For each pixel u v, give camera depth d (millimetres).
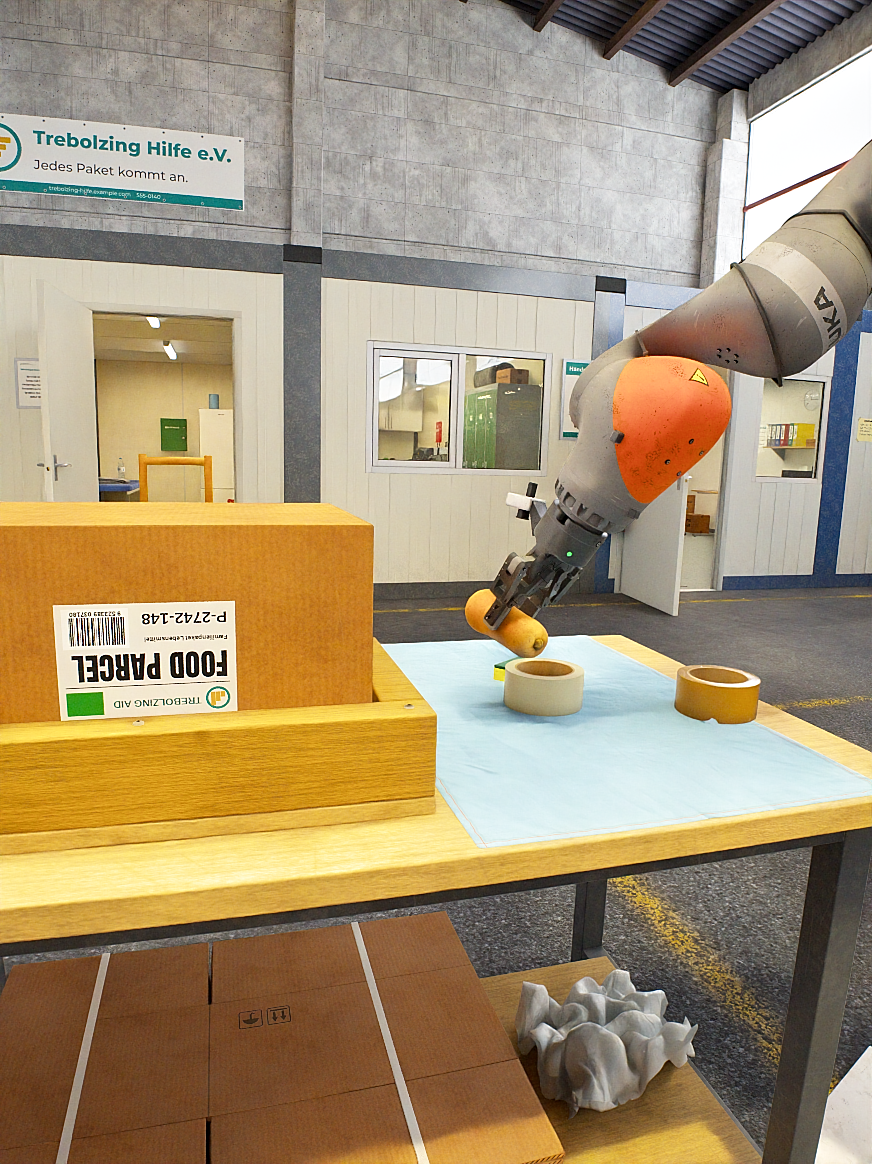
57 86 9751
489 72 11259
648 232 12420
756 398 6510
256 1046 984
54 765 599
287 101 10572
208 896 570
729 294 761
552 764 822
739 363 807
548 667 1056
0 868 581
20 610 615
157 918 562
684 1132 1013
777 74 11312
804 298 730
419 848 638
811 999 858
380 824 678
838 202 781
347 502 5690
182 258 5073
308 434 5517
